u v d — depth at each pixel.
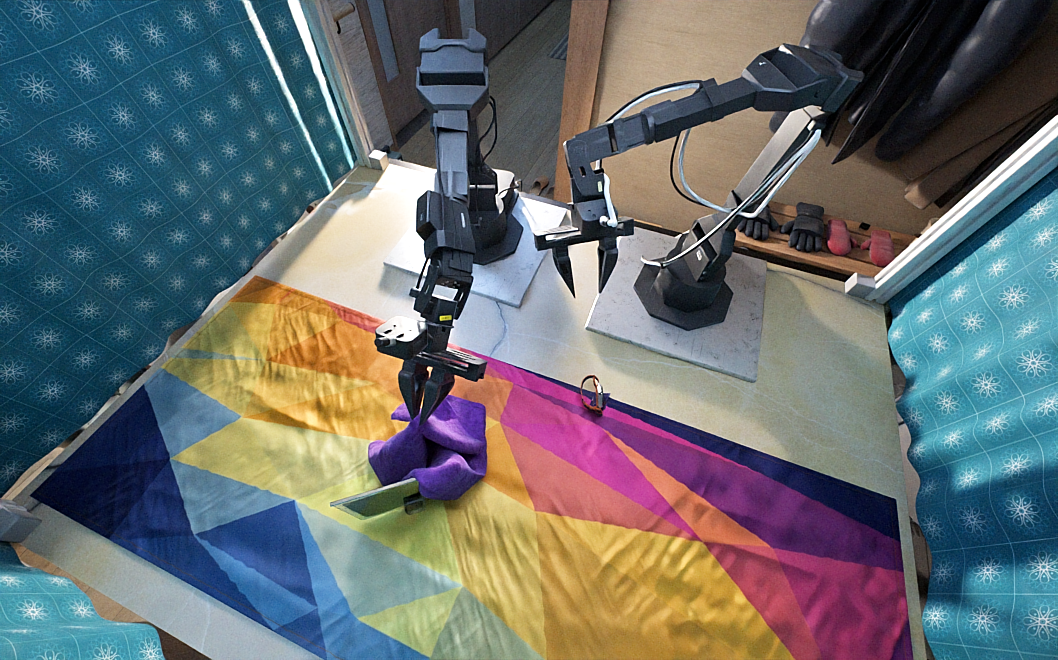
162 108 0.682
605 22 1.425
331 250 0.961
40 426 0.665
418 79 0.547
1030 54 1.055
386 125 2.428
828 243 1.519
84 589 1.273
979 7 1.018
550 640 0.554
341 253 0.956
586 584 0.590
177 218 0.751
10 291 0.582
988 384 0.601
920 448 0.677
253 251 0.933
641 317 0.841
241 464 0.682
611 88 1.604
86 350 0.691
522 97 2.973
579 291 0.897
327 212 1.036
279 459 0.687
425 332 0.452
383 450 0.596
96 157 0.622
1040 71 1.044
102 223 0.649
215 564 0.601
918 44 1.073
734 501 0.655
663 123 0.519
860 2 1.029
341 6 1.877
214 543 0.616
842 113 1.283
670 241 0.966
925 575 1.309
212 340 0.818
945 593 0.563
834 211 1.632
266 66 0.814
